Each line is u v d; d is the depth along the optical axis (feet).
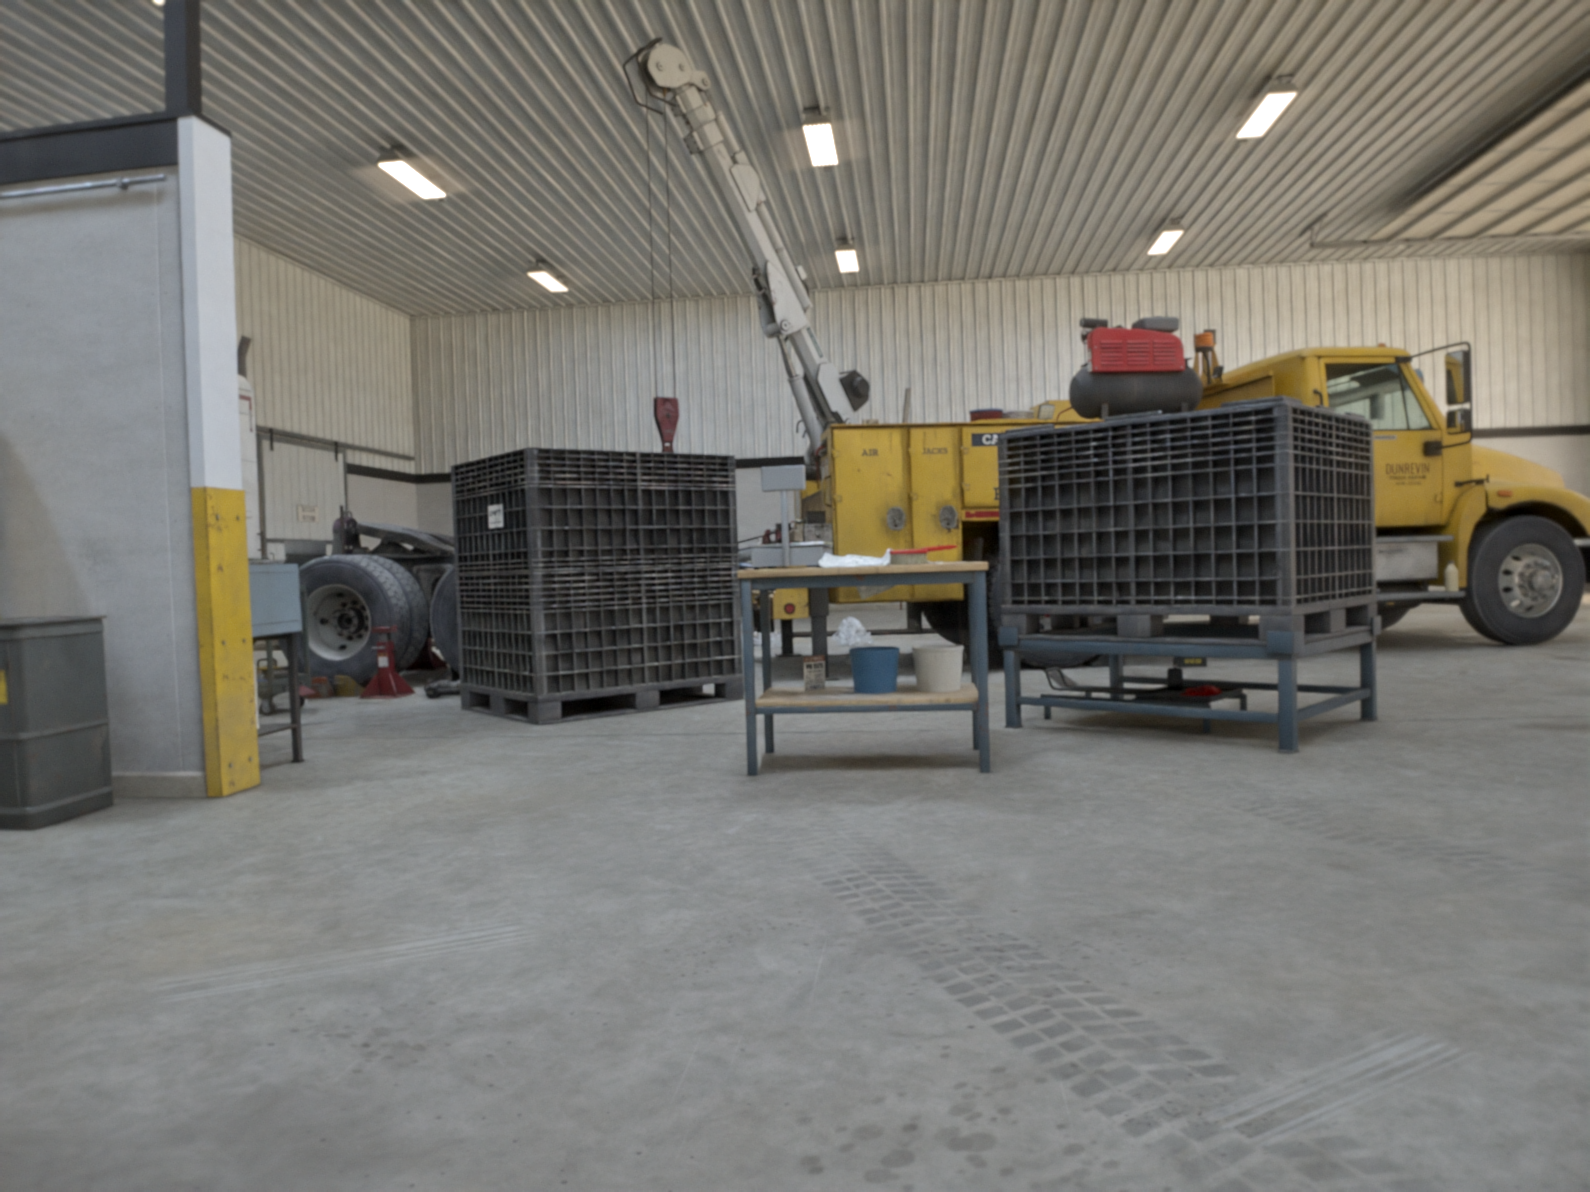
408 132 38.460
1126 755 15.400
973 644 16.238
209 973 7.918
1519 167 42.281
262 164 40.600
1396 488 28.568
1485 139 41.868
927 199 47.677
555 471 20.779
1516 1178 4.732
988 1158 5.158
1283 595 15.003
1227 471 15.609
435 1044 6.632
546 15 30.661
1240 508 15.506
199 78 14.684
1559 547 28.659
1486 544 28.482
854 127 39.633
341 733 20.209
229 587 14.757
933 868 10.131
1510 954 7.369
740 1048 6.466
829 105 37.615
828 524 26.339
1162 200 48.863
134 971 7.980
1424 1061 5.899
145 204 14.373
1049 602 17.758
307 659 24.430
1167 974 7.345
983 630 14.463
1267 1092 5.660
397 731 20.254
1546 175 43.235
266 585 16.256
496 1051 6.515
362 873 10.560
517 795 14.090
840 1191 4.929
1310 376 28.430
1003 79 35.677
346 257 52.989
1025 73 35.258
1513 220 49.415
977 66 34.867
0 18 28.930
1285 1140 5.180
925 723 19.109
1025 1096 5.750
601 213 48.221
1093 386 27.309
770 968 7.752
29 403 14.692
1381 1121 5.299
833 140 39.004
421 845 11.608
